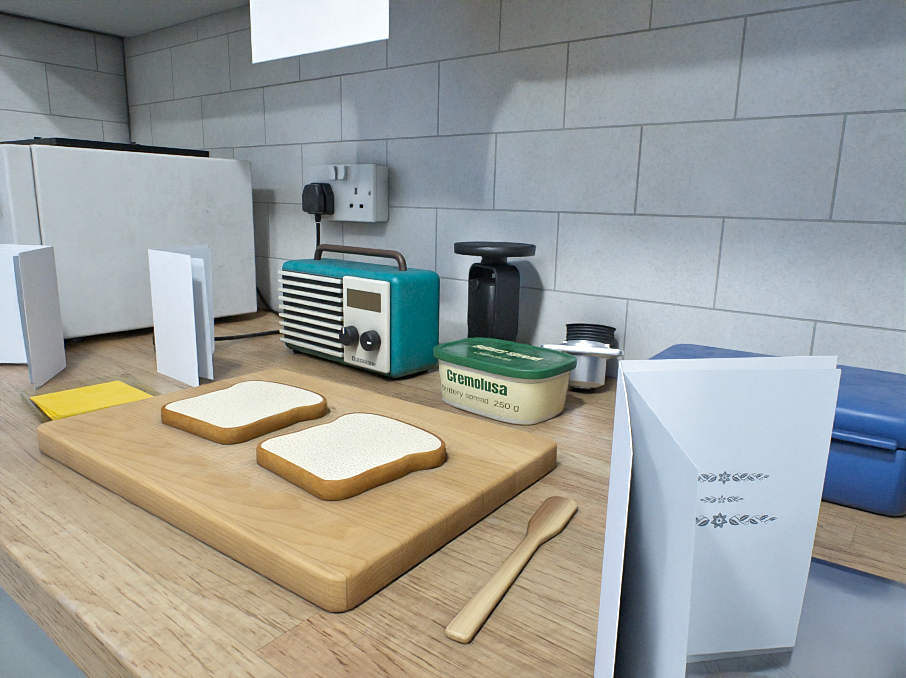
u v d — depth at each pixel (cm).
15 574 37.8
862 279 61.1
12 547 38.3
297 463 42.8
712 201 68.4
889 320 60.2
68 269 86.0
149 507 42.3
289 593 34.4
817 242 62.9
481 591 34.2
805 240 63.5
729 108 66.0
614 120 73.7
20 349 77.1
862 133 59.3
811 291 63.9
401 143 94.0
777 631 29.9
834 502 46.3
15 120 124.7
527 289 84.4
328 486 40.1
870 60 58.1
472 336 80.1
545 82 78.3
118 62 138.0
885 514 44.6
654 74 70.1
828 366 27.8
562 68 76.6
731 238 67.8
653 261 73.4
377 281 72.5
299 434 48.0
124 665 29.4
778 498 28.1
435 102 89.0
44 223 82.9
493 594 33.9
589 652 30.4
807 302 64.3
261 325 106.2
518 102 81.0
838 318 62.8
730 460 27.5
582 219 78.0
